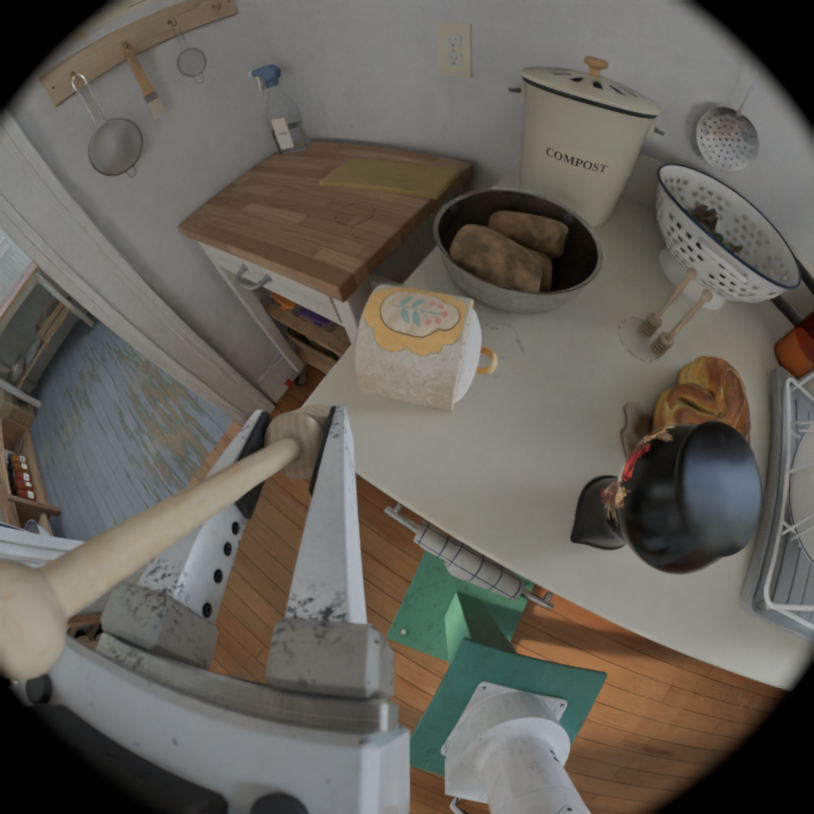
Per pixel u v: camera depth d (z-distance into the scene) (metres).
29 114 0.179
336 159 0.636
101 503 1.244
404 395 0.260
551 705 0.259
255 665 0.904
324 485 0.069
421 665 0.883
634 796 0.412
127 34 0.221
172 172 0.543
